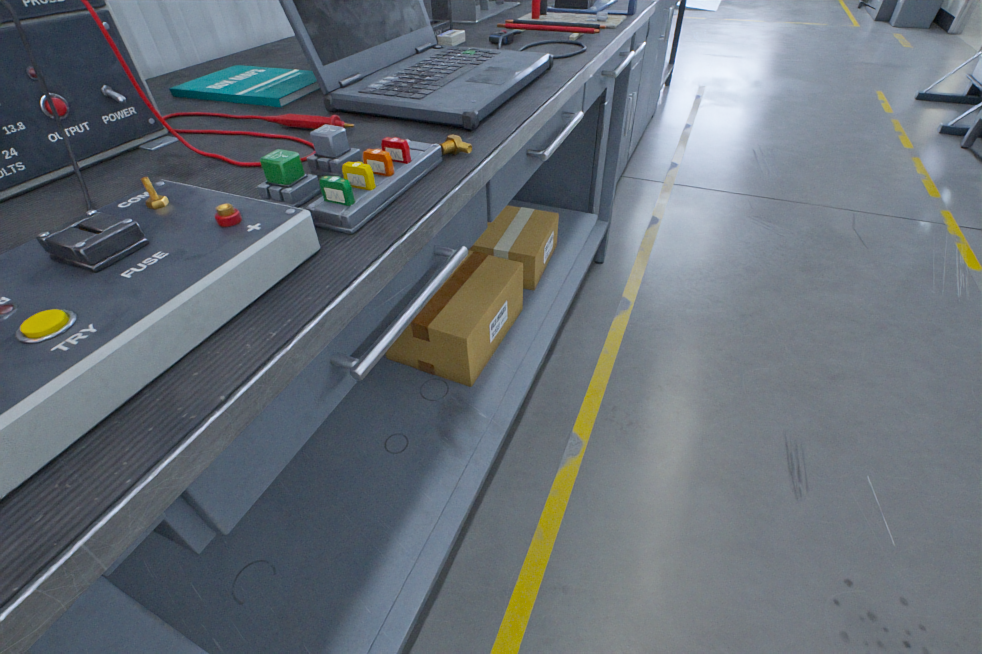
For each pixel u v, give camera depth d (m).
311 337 0.357
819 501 1.198
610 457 1.302
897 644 0.967
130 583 0.888
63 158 0.540
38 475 0.261
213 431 0.294
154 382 0.311
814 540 1.126
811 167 2.659
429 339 1.180
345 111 0.699
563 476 1.260
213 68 0.912
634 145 2.630
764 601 1.030
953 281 1.862
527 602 1.036
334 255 0.420
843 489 1.221
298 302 0.371
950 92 3.606
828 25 5.505
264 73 0.831
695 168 2.674
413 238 0.460
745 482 1.240
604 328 1.692
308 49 0.657
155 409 0.294
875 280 1.875
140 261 0.344
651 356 1.585
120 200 0.417
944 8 5.359
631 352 1.601
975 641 0.969
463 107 0.631
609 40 1.036
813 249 2.046
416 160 0.523
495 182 0.706
